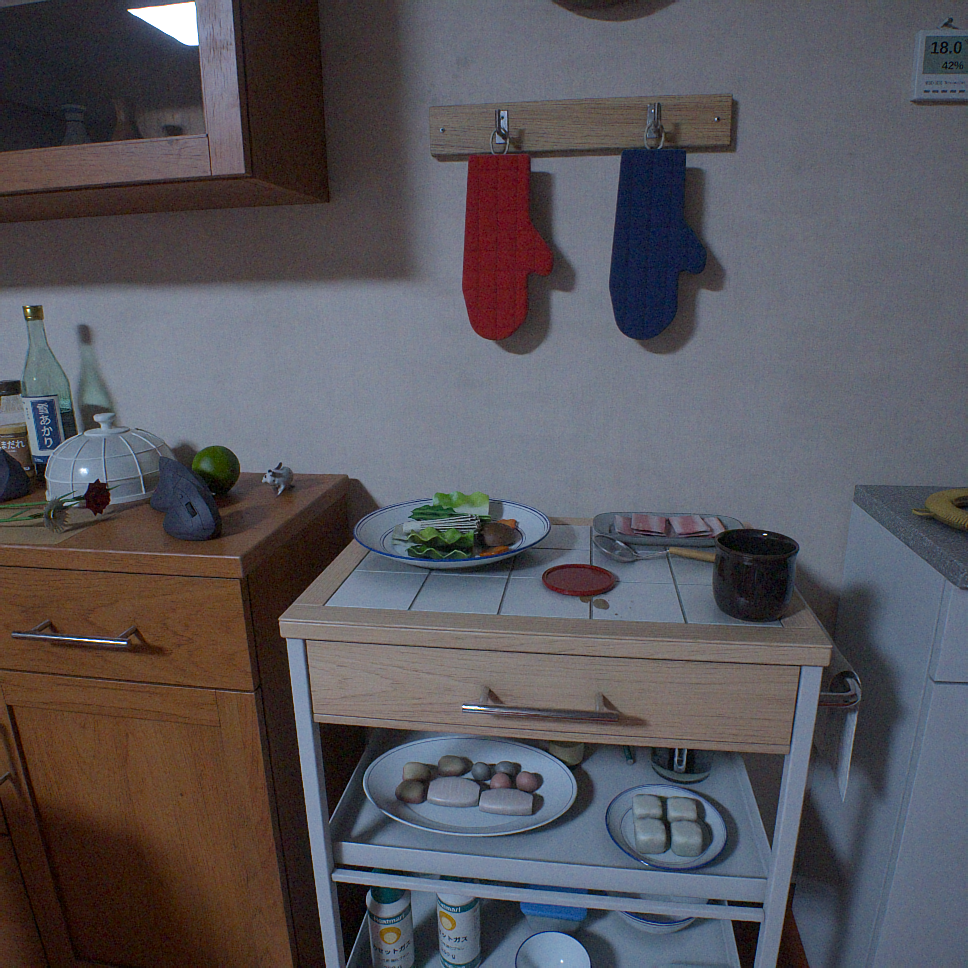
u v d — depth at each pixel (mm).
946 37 907
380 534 1022
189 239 1151
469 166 1006
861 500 1059
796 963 1206
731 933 1076
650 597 841
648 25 973
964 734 829
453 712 811
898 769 897
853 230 1007
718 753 1135
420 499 1124
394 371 1162
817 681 736
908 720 876
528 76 1014
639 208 989
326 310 1151
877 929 934
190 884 1009
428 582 896
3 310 1234
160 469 1007
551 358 1120
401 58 1031
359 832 978
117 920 1056
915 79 930
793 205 1010
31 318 1120
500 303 1052
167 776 958
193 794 960
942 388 1047
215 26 789
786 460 1110
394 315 1137
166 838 991
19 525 950
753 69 970
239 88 806
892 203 990
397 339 1147
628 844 934
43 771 992
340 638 797
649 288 1016
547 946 1072
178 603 868
